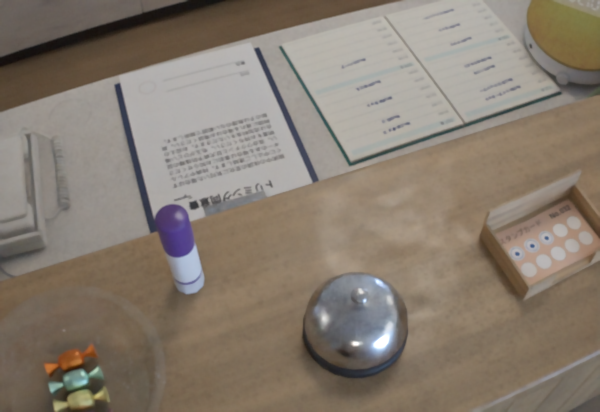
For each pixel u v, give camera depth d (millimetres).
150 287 587
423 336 558
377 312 519
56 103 1039
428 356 547
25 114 1028
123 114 1018
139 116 1014
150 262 601
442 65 1061
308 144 983
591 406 1508
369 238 612
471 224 618
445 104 1014
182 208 515
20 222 864
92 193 941
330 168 958
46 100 1043
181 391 534
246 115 1011
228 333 562
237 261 600
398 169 654
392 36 1099
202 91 1040
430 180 646
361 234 614
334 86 1036
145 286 587
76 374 521
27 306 576
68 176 958
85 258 603
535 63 1065
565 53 1017
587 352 543
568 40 1026
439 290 581
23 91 2113
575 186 614
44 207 928
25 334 561
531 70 1056
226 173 952
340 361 521
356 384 536
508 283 583
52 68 2168
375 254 602
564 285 580
